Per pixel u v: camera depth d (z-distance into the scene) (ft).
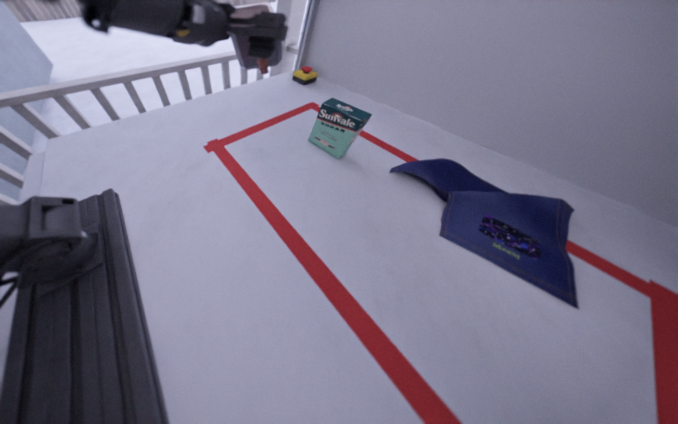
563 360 0.777
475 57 1.557
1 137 2.342
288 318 0.871
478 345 0.808
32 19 19.050
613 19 1.083
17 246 0.660
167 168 1.542
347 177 1.476
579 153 1.358
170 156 1.644
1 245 0.614
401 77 2.035
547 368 0.761
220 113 2.152
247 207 1.285
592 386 0.728
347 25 2.249
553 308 0.898
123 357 0.726
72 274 0.888
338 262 1.040
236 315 0.878
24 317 0.797
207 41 0.682
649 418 0.675
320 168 1.544
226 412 0.684
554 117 1.378
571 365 0.767
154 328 0.846
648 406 0.694
